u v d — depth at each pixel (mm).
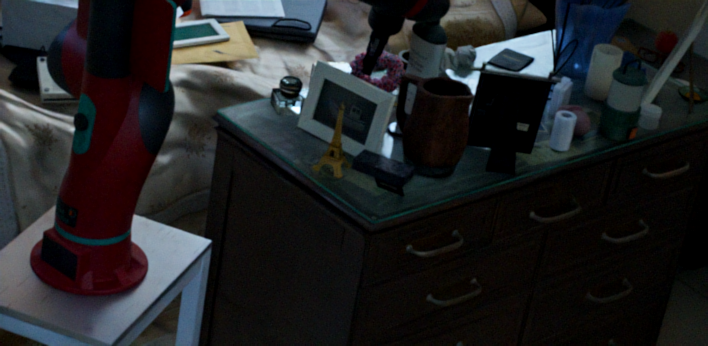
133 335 3019
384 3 3313
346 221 3353
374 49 3622
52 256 3073
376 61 3680
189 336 3334
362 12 4734
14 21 4284
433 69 3636
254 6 4692
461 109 3422
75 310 2998
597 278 3967
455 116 3423
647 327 4229
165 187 4176
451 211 3467
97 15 2869
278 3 4727
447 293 3593
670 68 3825
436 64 3631
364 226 3306
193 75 4226
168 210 4217
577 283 3916
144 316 3038
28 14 4265
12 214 3915
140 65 2904
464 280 3612
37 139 3940
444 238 3496
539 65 4064
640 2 4961
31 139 3930
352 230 3354
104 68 2907
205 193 4285
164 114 2992
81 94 2954
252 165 3561
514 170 3542
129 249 3103
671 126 3882
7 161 3889
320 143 3553
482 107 3552
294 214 3489
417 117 3443
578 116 3717
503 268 3691
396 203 3381
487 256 3630
